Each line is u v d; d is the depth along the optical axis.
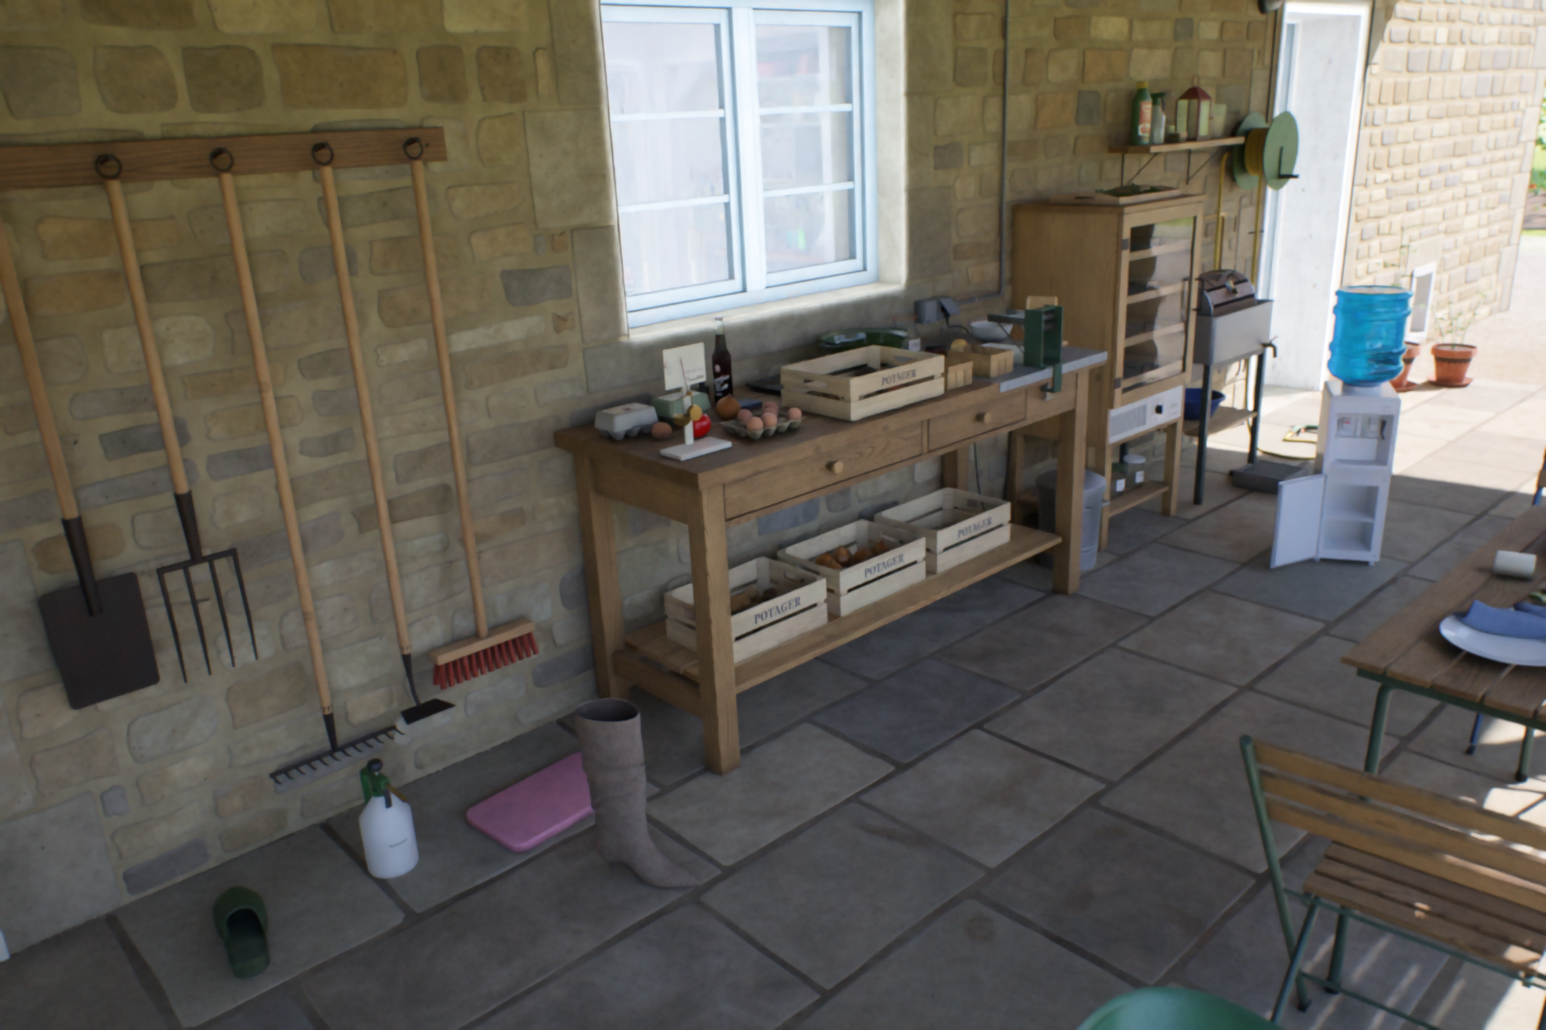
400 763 3.137
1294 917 2.486
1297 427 5.994
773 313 3.717
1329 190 6.481
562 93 3.038
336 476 2.844
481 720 3.293
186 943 2.577
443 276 2.928
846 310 3.942
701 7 3.454
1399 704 3.320
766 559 3.620
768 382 3.614
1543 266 10.934
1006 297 4.540
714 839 2.856
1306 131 6.491
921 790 3.016
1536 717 1.860
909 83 3.915
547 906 2.640
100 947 2.578
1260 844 2.732
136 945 2.580
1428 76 6.928
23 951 2.578
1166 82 4.999
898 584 3.696
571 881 2.724
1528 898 1.527
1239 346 4.926
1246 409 5.269
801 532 4.035
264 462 2.717
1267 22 5.471
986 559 3.935
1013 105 4.317
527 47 2.952
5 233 2.215
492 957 2.487
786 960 2.435
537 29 2.961
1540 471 3.124
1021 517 4.955
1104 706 3.390
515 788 3.066
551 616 3.383
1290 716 3.286
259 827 2.900
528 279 3.088
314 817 3.004
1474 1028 2.170
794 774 3.120
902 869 2.707
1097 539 4.381
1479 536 4.518
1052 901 2.574
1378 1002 2.050
